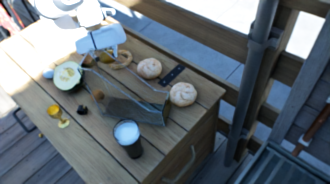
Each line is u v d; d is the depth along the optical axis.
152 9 1.092
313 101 0.689
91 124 0.951
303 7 0.578
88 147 0.892
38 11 0.880
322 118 0.670
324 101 0.664
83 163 0.856
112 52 0.977
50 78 1.130
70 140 0.918
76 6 0.837
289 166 0.890
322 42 0.549
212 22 0.899
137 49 1.185
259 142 1.183
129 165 0.832
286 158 0.887
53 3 0.795
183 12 0.962
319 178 0.840
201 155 1.294
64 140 0.921
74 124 0.960
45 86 1.103
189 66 1.176
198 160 1.297
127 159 0.846
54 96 1.060
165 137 0.881
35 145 1.614
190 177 1.375
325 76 0.614
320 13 0.560
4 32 2.386
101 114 0.975
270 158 0.893
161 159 0.833
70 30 1.258
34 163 1.536
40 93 1.080
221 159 1.417
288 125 0.801
